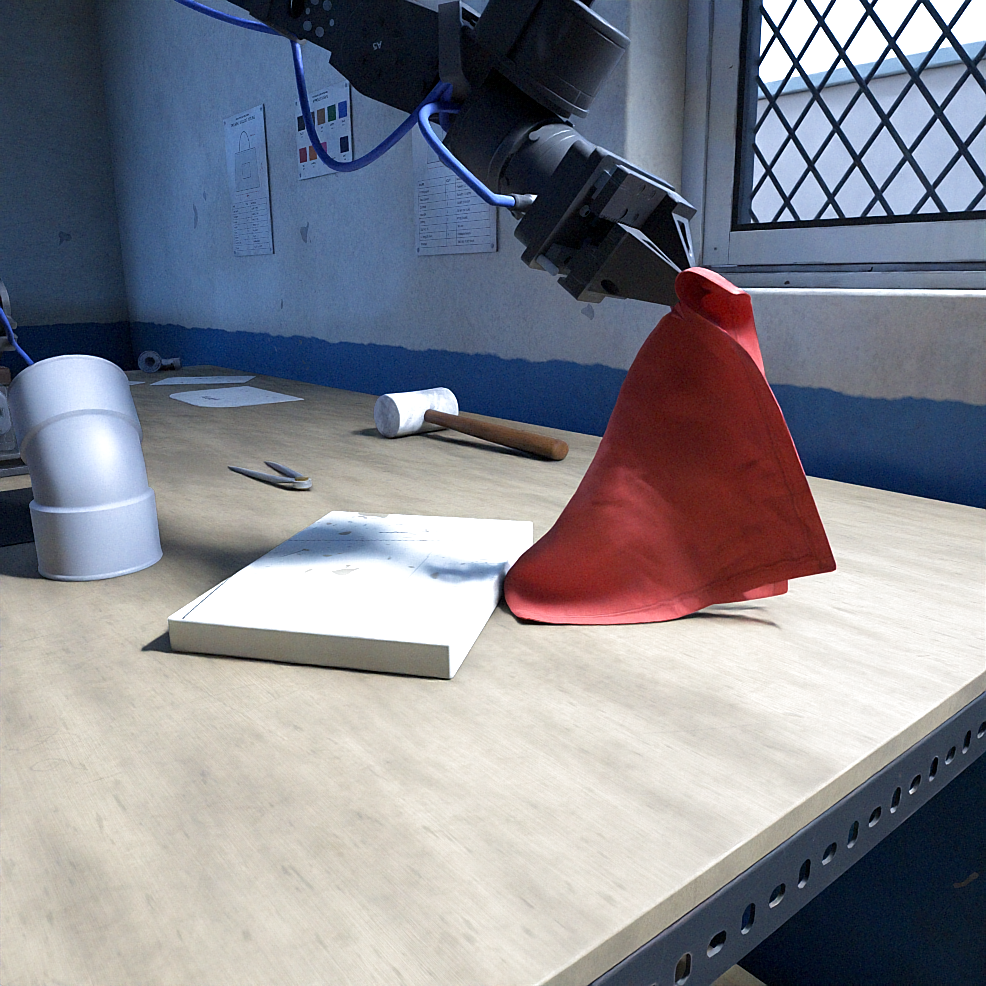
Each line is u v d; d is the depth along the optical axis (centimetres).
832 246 94.5
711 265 110.0
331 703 39.8
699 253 108.1
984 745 44.5
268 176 174.3
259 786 33.3
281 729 37.5
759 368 44.3
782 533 47.7
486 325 127.5
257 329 191.5
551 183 44.8
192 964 24.5
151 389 158.2
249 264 189.0
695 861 28.7
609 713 38.6
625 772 34.0
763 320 90.7
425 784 33.3
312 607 46.2
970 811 81.9
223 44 180.9
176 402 140.5
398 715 38.7
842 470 86.6
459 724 37.8
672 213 46.1
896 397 80.9
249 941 25.4
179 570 58.4
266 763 34.9
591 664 43.5
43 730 37.5
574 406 115.7
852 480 85.9
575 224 45.2
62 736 37.0
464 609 45.7
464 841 29.9
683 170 107.7
